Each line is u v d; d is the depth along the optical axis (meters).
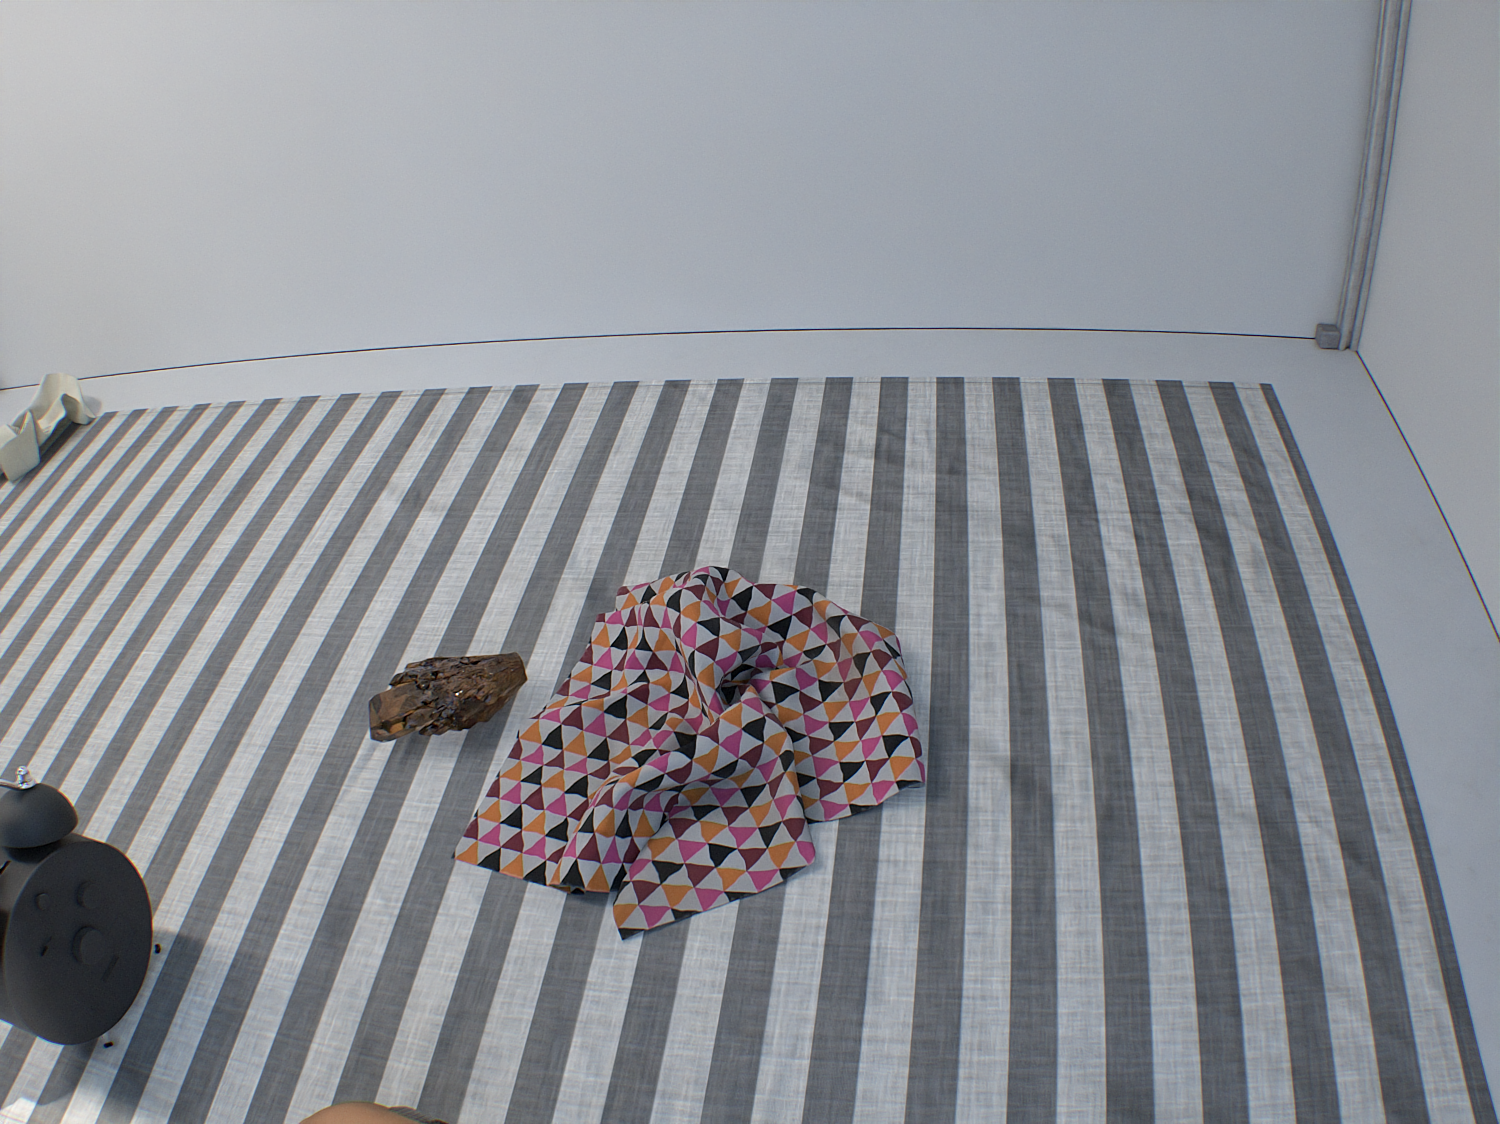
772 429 0.872
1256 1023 0.455
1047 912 0.524
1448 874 0.492
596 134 0.885
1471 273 0.630
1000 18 0.765
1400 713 0.580
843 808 0.589
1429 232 0.695
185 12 0.828
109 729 0.695
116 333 1.099
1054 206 0.868
